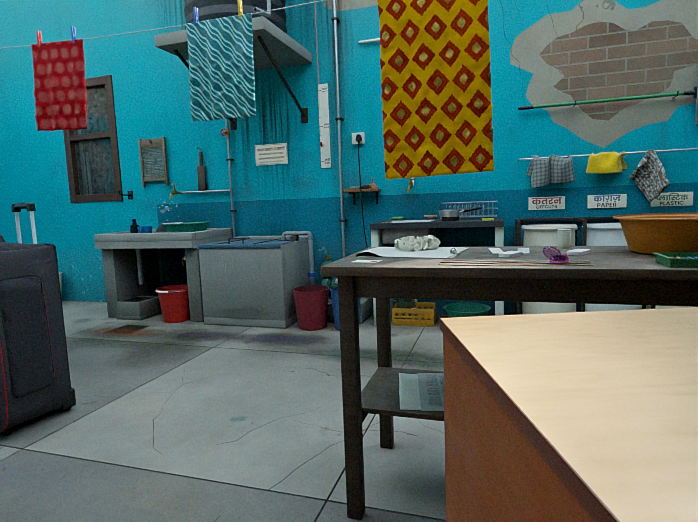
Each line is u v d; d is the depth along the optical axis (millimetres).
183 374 2568
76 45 2039
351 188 3611
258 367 2634
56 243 4783
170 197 4054
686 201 3078
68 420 2055
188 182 4222
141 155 4292
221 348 3011
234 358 2805
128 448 1794
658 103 3066
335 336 3183
